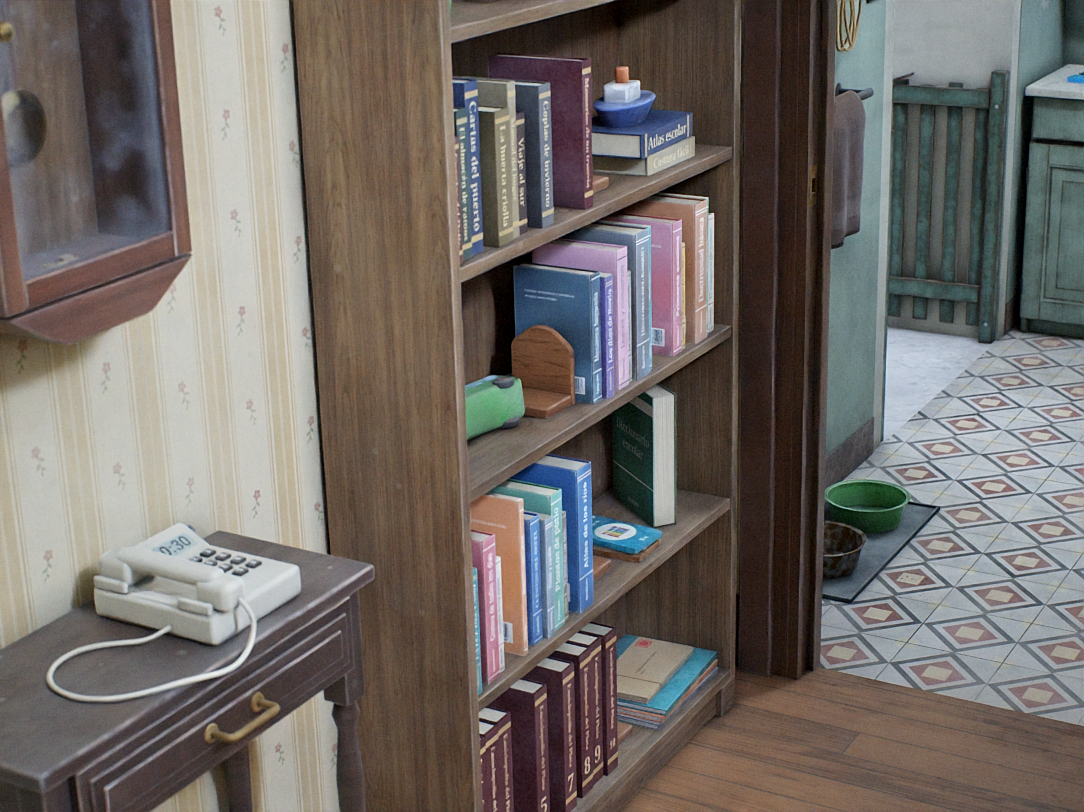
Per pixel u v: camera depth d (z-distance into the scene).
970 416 5.091
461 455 2.601
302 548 2.730
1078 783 3.299
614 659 3.167
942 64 5.542
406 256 2.540
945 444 4.896
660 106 3.288
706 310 3.268
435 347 2.562
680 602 3.582
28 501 2.230
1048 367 5.465
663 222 3.121
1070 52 5.884
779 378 3.515
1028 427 4.999
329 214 2.585
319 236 2.605
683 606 3.582
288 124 2.558
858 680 3.687
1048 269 5.675
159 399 2.409
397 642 2.759
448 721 2.755
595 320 2.932
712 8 3.183
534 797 3.005
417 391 2.600
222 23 2.409
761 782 3.336
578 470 2.938
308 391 2.687
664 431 3.283
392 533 2.701
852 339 4.600
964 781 3.318
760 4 3.294
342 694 2.434
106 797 2.014
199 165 2.411
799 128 3.344
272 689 2.248
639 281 3.027
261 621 2.261
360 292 2.599
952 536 4.335
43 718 2.044
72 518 2.301
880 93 4.524
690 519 3.369
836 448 4.610
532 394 2.967
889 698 3.614
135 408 2.372
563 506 2.969
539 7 2.615
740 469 3.600
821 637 3.868
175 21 2.331
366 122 2.507
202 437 2.496
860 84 4.400
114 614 2.265
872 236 4.618
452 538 2.647
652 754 3.312
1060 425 5.007
